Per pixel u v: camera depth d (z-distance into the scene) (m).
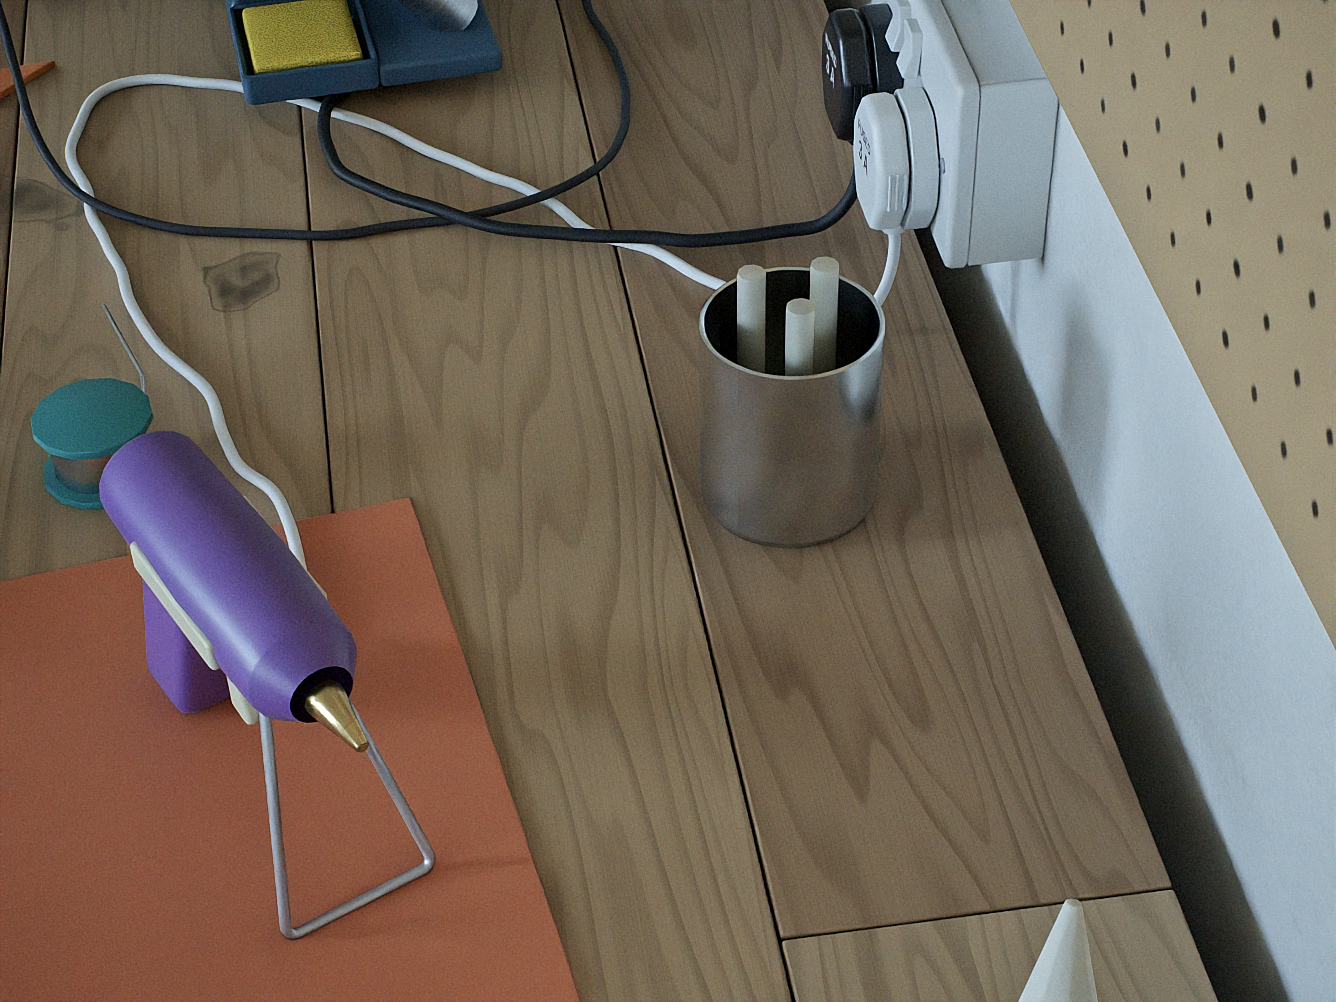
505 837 0.864
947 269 1.191
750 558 0.971
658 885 0.849
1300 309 0.670
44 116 1.217
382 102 1.221
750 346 0.988
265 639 0.776
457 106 1.218
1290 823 0.798
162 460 0.835
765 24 1.270
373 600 0.954
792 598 0.953
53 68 1.250
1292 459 0.689
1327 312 0.651
